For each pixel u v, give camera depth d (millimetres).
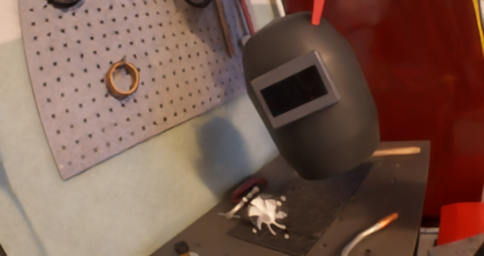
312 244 591
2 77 433
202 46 897
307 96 440
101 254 610
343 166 489
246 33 1076
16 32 454
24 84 481
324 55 443
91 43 603
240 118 1052
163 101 777
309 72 426
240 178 1039
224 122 987
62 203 547
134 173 712
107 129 642
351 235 581
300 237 629
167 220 783
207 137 923
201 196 891
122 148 673
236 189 985
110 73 615
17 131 468
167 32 788
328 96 430
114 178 665
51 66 523
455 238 744
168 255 687
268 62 469
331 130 463
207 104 908
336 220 660
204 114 917
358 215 643
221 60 963
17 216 449
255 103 534
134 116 704
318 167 503
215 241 709
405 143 932
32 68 484
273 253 605
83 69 603
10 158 451
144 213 726
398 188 688
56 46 529
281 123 471
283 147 530
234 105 1029
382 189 713
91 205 607
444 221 867
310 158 496
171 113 798
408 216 564
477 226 730
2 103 437
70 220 558
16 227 442
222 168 970
